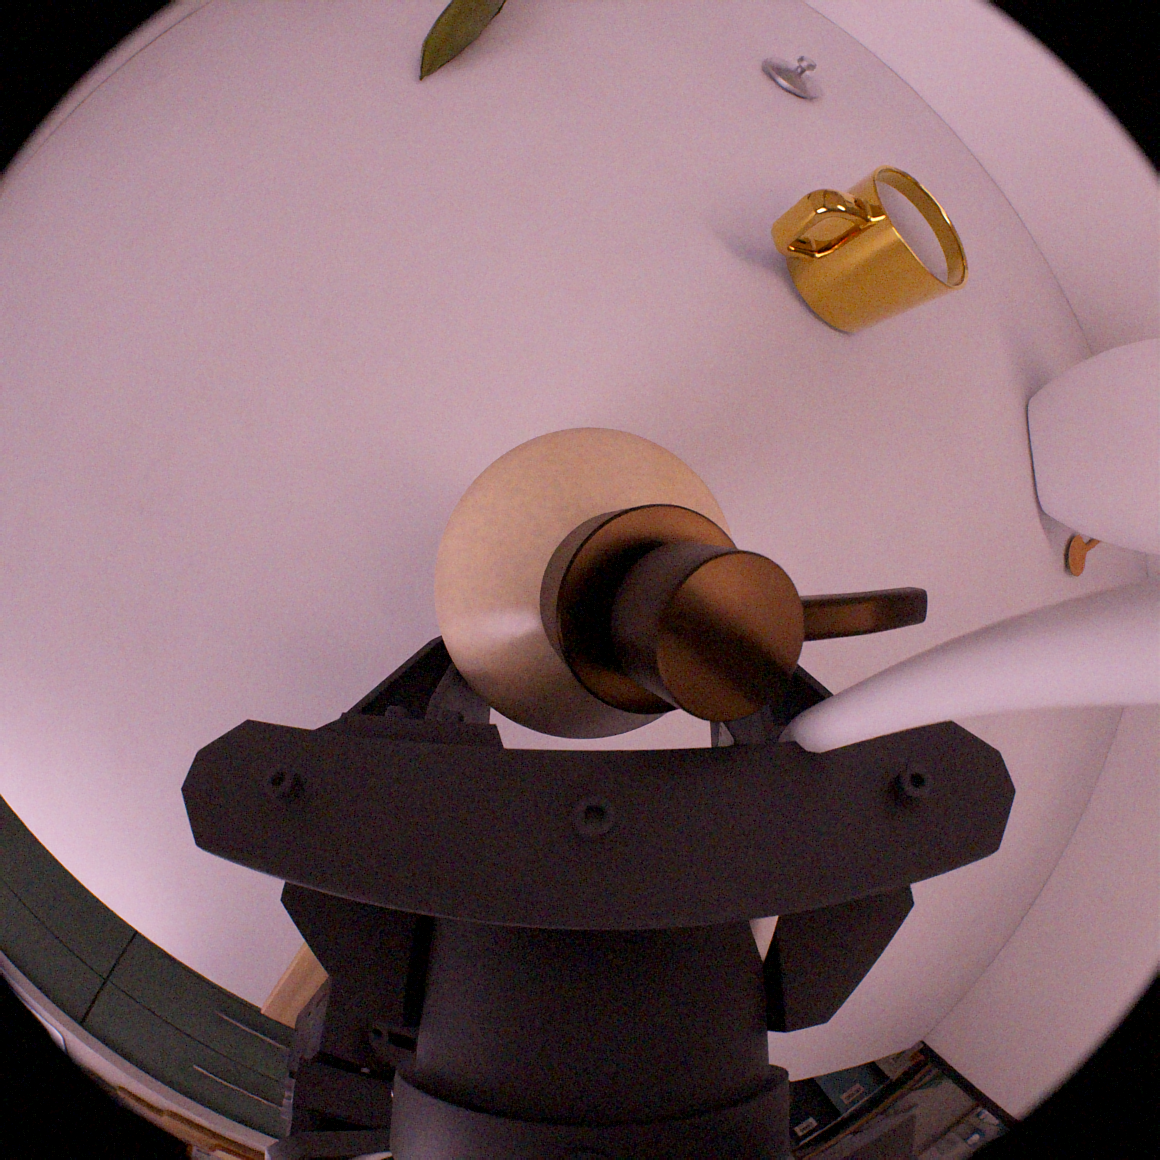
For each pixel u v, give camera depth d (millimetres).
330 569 197
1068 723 407
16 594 142
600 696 67
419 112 181
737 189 230
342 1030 152
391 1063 140
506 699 93
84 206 122
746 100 228
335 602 198
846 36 257
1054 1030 229
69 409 148
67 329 139
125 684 170
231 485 182
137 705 172
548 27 189
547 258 208
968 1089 273
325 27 147
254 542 187
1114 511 232
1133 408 186
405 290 194
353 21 152
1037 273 345
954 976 430
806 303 246
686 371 229
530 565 82
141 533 170
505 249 203
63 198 110
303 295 181
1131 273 230
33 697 147
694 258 226
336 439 193
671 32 209
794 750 51
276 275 176
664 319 225
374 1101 116
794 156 240
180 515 175
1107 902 335
